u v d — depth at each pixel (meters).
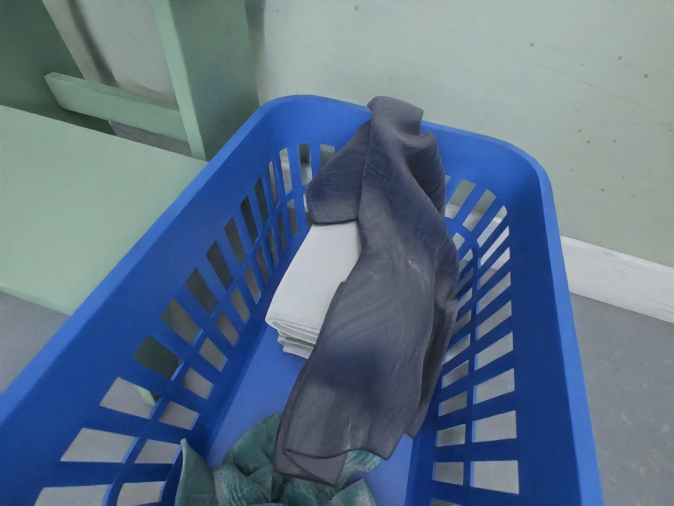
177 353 0.345
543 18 0.370
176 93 0.347
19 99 0.465
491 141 0.445
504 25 0.384
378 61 0.453
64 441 0.240
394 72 0.458
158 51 0.540
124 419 0.291
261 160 0.440
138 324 0.288
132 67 0.578
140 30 0.522
